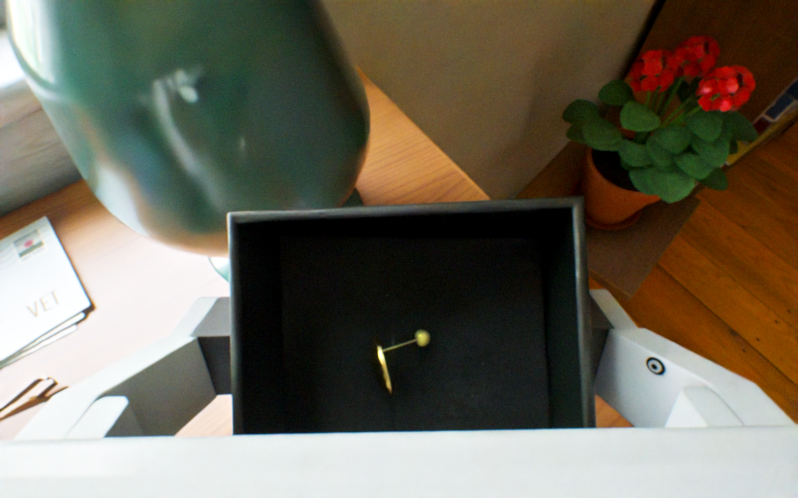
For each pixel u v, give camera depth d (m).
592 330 0.087
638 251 0.761
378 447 0.053
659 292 1.144
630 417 0.087
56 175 0.371
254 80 0.155
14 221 0.350
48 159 0.357
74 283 0.314
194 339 0.085
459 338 0.101
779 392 1.010
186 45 0.140
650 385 0.081
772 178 1.313
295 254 0.104
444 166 0.363
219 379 0.092
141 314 0.306
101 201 0.197
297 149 0.181
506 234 0.121
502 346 0.100
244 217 0.083
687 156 0.570
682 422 0.069
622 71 0.968
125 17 0.133
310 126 0.181
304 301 0.104
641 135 0.673
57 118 0.159
